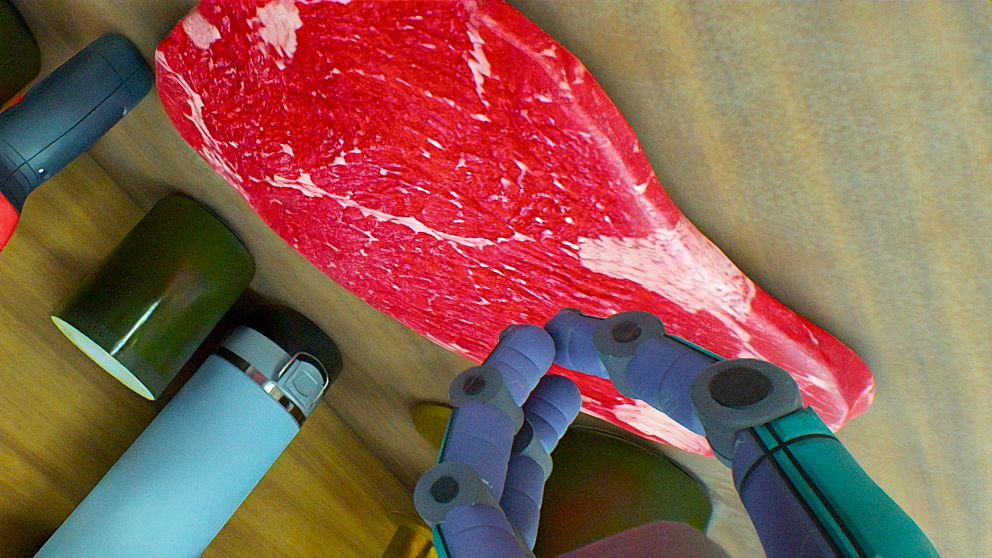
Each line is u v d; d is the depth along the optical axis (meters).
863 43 0.119
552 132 0.159
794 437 0.080
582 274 0.192
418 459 0.500
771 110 0.139
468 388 0.113
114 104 0.271
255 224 0.349
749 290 0.167
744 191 0.158
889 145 0.130
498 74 0.156
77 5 0.284
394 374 0.394
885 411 0.183
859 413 0.179
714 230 0.172
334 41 0.181
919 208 0.135
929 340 0.157
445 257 0.231
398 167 0.206
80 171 0.417
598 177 0.161
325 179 0.237
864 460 0.204
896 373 0.171
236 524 0.485
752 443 0.083
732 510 0.276
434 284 0.249
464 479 0.098
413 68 0.172
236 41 0.208
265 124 0.233
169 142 0.335
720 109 0.146
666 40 0.142
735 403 0.088
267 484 0.501
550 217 0.182
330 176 0.233
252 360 0.390
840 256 0.155
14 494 0.392
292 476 0.515
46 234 0.405
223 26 0.206
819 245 0.157
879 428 0.189
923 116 0.122
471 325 0.258
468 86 0.165
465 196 0.197
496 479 0.100
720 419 0.088
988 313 0.142
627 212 0.164
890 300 0.156
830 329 0.173
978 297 0.141
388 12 0.160
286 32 0.190
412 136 0.191
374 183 0.222
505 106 0.162
